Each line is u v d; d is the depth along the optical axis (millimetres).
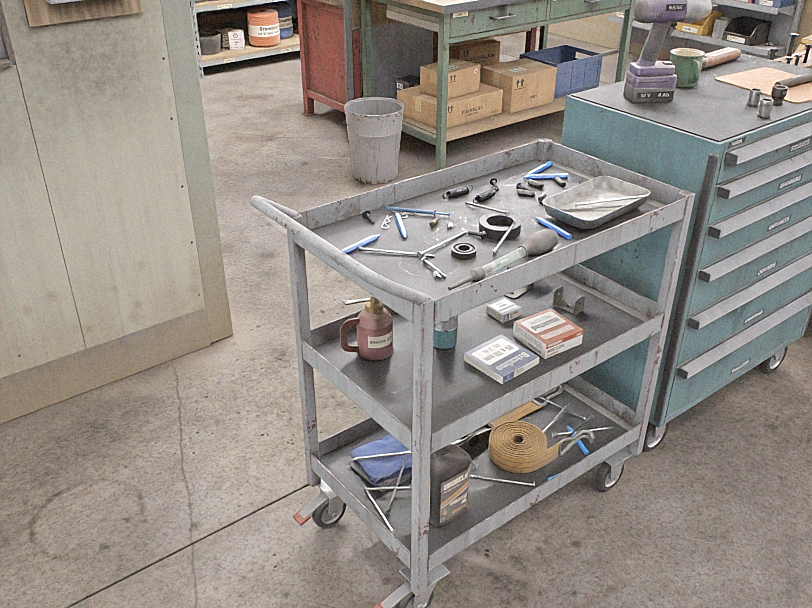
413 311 1409
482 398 1716
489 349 1838
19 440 2410
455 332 1864
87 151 2288
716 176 1847
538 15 4140
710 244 1967
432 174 1892
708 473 2296
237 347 2835
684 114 1965
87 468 2308
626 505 2189
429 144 4594
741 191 1892
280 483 2258
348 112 3928
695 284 2005
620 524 2130
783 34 5336
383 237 1700
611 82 5676
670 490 2238
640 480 2271
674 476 2285
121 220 2439
